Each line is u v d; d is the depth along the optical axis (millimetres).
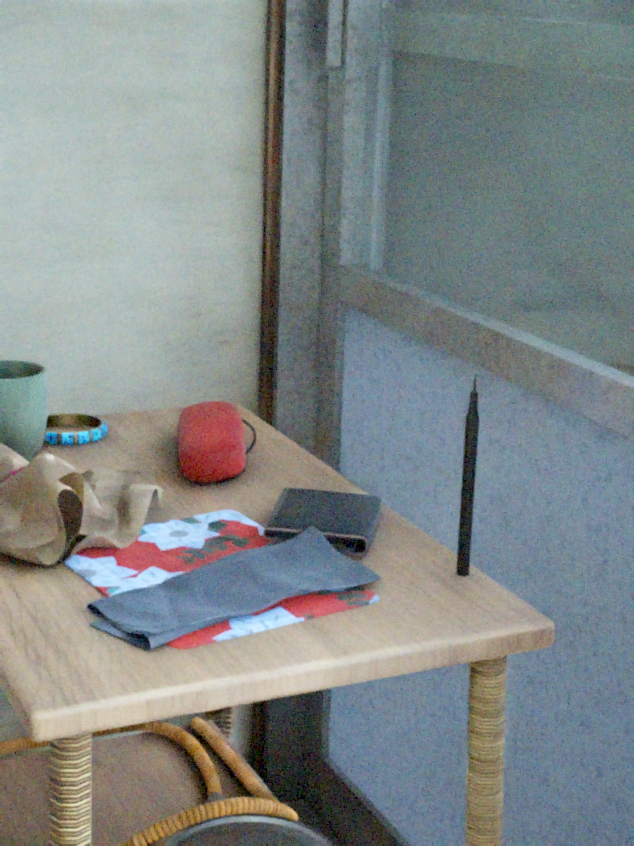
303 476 1357
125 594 1069
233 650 1008
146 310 1579
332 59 1526
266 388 1650
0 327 1517
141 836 1270
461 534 1135
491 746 1103
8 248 1498
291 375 1645
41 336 1538
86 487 1181
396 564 1163
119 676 966
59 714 923
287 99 1554
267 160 1580
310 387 1659
